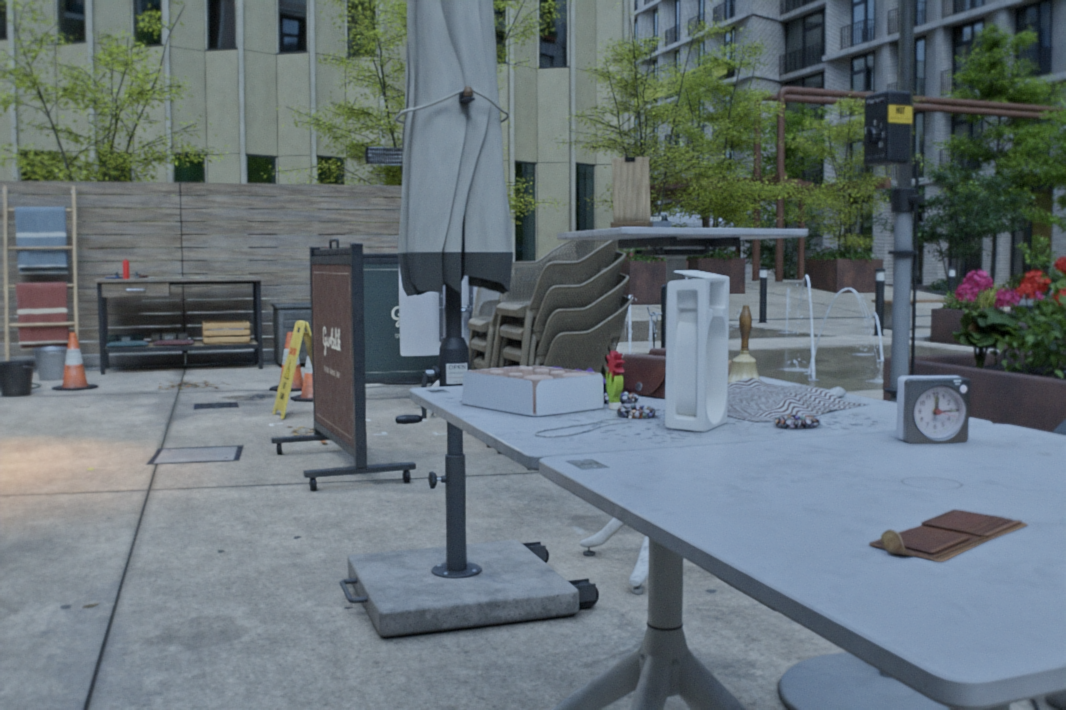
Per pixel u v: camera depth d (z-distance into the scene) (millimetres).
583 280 4873
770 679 2408
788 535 912
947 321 11356
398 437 5818
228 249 10138
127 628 2750
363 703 2286
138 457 5217
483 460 5133
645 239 3171
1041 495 1055
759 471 1193
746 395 1862
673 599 1770
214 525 3856
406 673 2458
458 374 2920
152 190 9861
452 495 2961
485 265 2838
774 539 899
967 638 655
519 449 1343
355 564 3078
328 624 2794
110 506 4152
